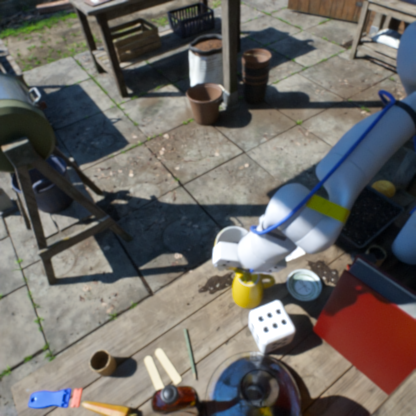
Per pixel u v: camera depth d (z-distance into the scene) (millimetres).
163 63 3502
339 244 1020
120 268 1930
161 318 902
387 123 431
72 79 3392
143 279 1882
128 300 1798
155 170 2449
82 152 2631
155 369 818
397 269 955
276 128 2684
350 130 457
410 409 384
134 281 1870
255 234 540
